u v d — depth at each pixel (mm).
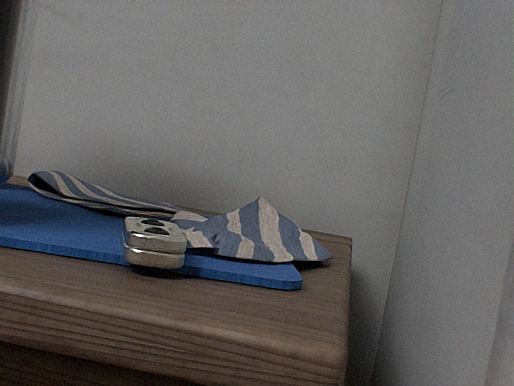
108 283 305
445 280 324
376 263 640
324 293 362
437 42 592
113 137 662
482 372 219
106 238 381
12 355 306
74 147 667
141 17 654
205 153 653
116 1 656
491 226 245
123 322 275
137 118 659
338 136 639
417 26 627
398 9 628
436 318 330
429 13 626
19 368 306
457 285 291
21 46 492
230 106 649
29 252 339
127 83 658
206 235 383
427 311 364
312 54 638
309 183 644
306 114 641
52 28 664
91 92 663
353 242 641
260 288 348
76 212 453
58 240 353
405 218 594
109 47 659
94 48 660
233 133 649
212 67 649
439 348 307
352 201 640
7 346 306
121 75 659
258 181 649
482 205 268
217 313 287
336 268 443
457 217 322
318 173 642
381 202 637
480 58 340
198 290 321
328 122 639
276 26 641
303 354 268
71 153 667
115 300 280
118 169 663
